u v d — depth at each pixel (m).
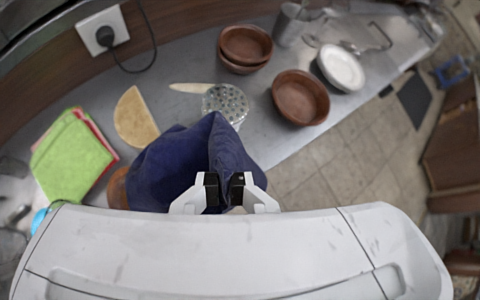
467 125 1.154
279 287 0.053
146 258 0.060
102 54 0.305
